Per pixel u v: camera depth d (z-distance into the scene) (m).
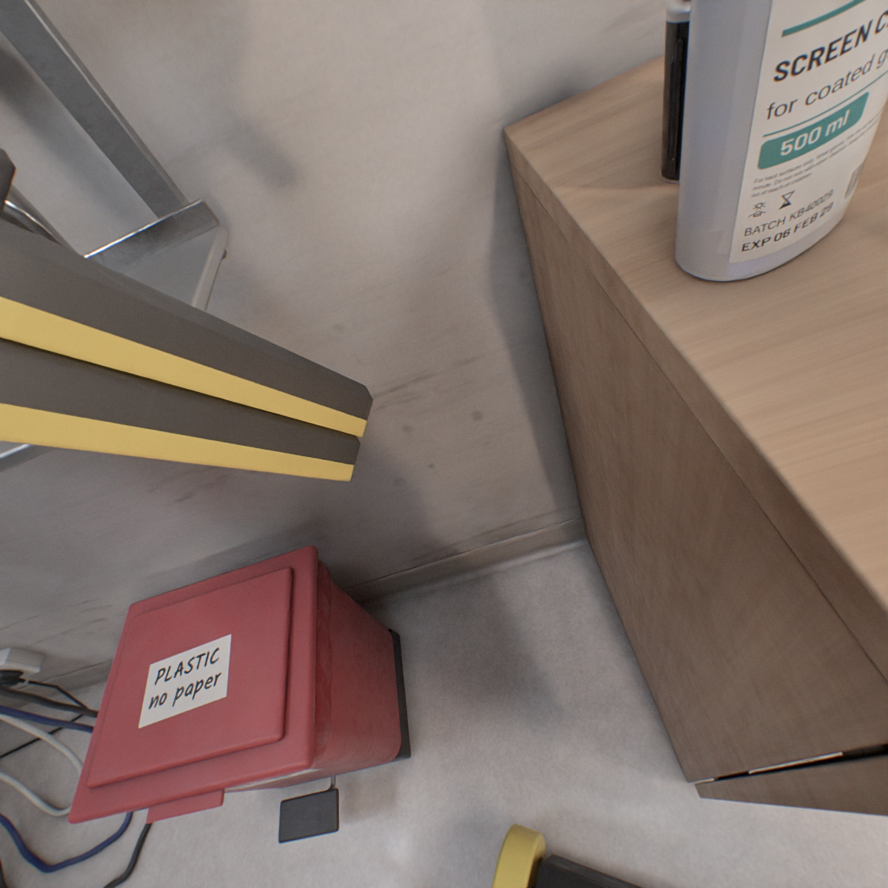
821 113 0.162
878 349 0.173
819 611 0.163
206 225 0.390
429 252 0.501
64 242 0.301
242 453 0.059
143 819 1.059
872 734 0.157
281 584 0.735
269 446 0.062
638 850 0.757
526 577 1.086
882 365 0.169
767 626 0.214
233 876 0.932
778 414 0.172
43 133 0.375
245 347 0.055
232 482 0.745
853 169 0.190
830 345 0.181
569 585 1.042
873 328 0.179
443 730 0.957
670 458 0.269
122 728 0.681
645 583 0.504
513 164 0.421
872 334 0.177
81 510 0.741
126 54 0.347
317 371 0.068
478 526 0.978
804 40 0.145
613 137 0.336
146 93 0.366
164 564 0.903
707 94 0.167
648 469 0.326
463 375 0.645
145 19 0.334
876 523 0.141
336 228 0.467
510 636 1.021
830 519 0.146
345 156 0.420
